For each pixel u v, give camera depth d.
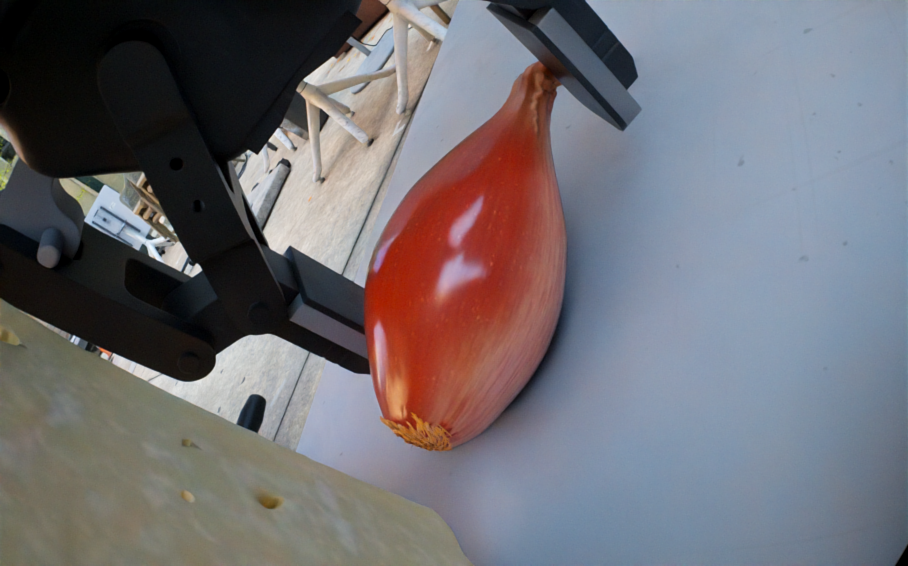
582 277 0.154
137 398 0.093
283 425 2.181
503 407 0.140
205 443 0.095
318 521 0.096
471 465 0.152
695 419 0.109
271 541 0.084
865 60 0.110
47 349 0.086
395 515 0.113
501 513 0.135
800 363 0.097
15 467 0.062
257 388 2.585
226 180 0.132
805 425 0.090
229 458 0.095
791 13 0.135
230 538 0.079
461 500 0.148
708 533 0.095
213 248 0.122
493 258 0.128
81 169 0.111
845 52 0.115
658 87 0.166
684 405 0.112
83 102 0.104
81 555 0.058
